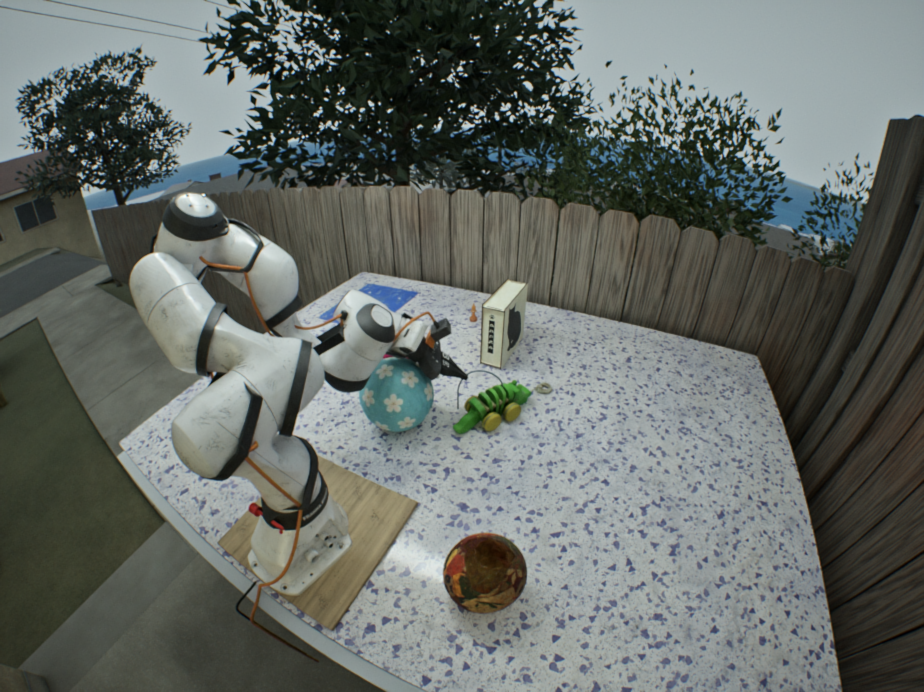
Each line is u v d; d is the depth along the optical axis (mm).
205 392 398
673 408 929
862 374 747
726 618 440
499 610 479
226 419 384
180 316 413
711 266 1104
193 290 444
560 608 517
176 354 413
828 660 310
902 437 550
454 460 814
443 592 553
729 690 332
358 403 975
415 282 1643
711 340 1230
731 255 1051
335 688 857
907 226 599
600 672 411
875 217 713
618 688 382
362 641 470
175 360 418
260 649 933
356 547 612
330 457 814
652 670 396
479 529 664
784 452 741
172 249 474
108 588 963
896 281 616
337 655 446
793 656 340
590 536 635
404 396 789
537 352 1173
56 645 683
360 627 491
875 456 637
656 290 1250
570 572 575
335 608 506
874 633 404
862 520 608
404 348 757
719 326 1190
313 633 474
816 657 323
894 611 382
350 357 682
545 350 1182
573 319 1354
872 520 569
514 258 1447
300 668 901
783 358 1103
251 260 573
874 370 699
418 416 819
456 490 744
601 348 1188
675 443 820
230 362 457
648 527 635
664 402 952
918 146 487
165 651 828
